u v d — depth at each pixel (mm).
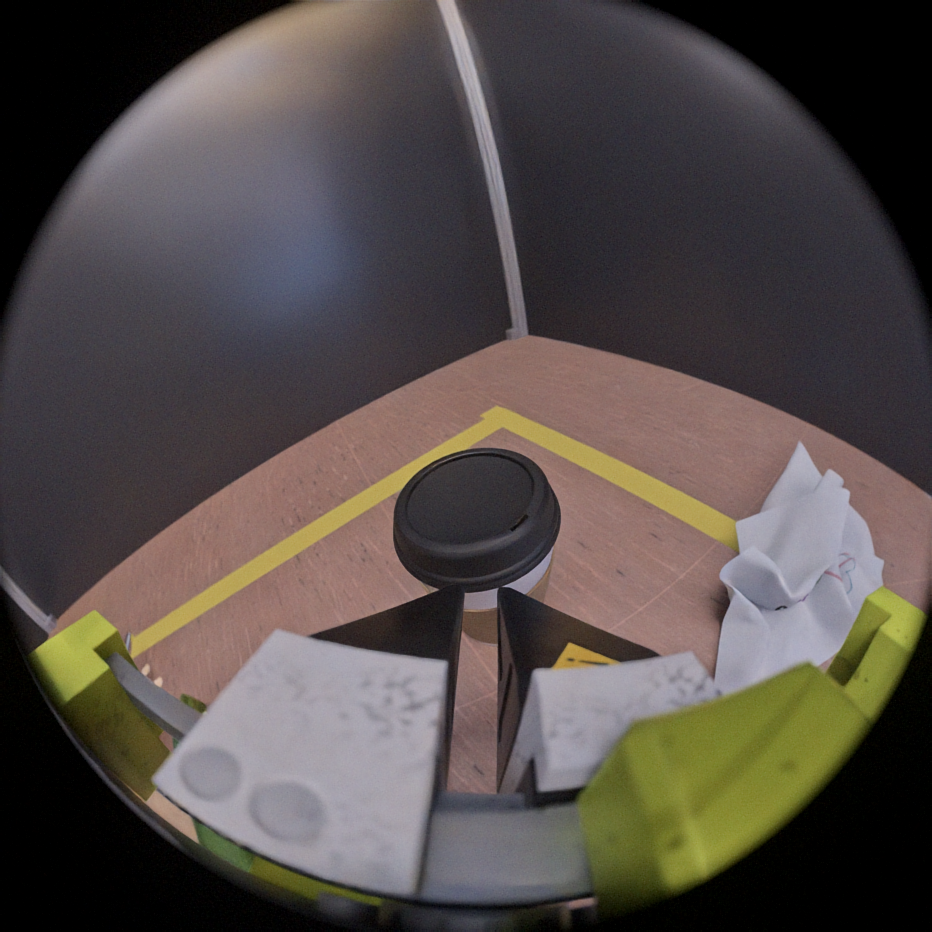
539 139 309
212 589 226
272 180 243
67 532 194
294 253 309
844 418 190
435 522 112
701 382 347
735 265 235
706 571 167
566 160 308
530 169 357
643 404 330
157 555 274
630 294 373
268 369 351
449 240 425
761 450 232
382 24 151
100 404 209
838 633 82
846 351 161
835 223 102
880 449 150
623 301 388
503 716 54
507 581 100
